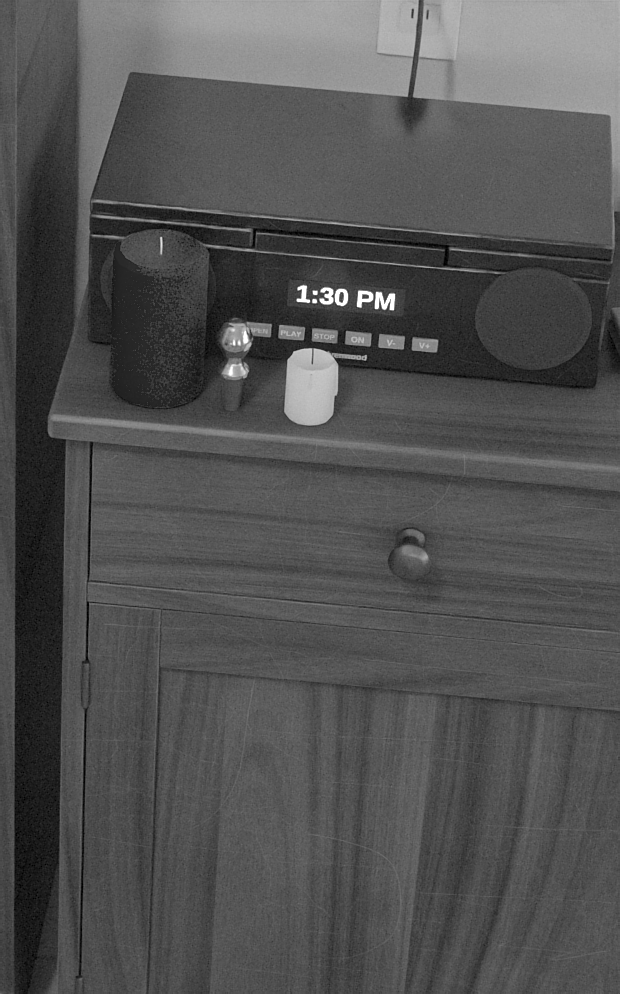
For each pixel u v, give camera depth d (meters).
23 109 2.072
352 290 2.108
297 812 2.297
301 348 2.141
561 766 2.249
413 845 2.308
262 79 2.399
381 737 2.246
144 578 2.165
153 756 2.265
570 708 2.216
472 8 2.347
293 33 2.372
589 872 2.310
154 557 2.153
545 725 2.227
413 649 2.185
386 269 2.096
